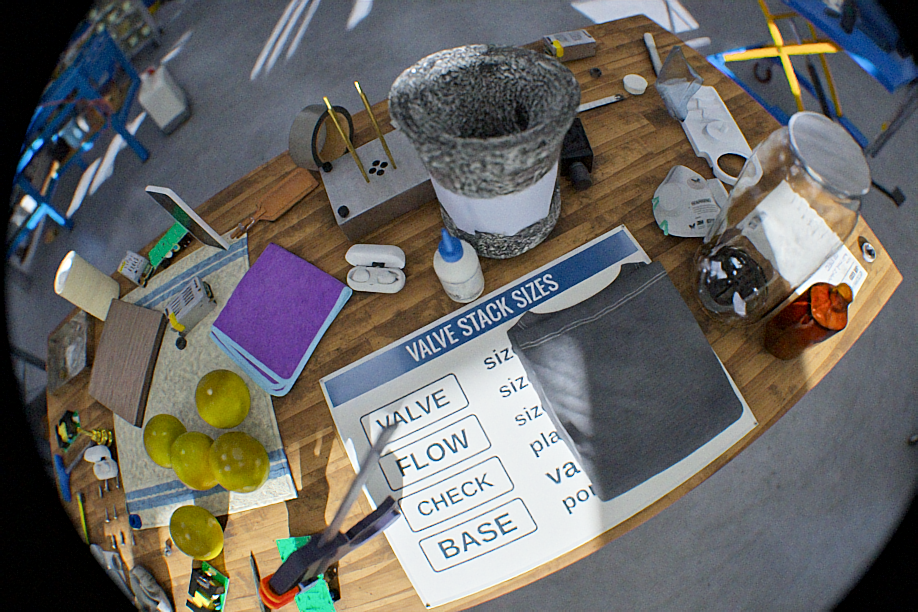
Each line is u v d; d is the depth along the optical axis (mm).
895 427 1003
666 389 436
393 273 539
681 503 1087
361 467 241
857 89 1772
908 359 1099
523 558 384
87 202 2160
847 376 1144
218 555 400
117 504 429
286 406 488
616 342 468
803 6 966
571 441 417
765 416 413
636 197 559
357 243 578
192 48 2870
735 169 563
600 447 418
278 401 491
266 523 421
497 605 1016
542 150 361
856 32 906
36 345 1669
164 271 606
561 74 389
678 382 432
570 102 363
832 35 920
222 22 2995
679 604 931
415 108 368
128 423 489
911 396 1031
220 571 389
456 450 445
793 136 258
